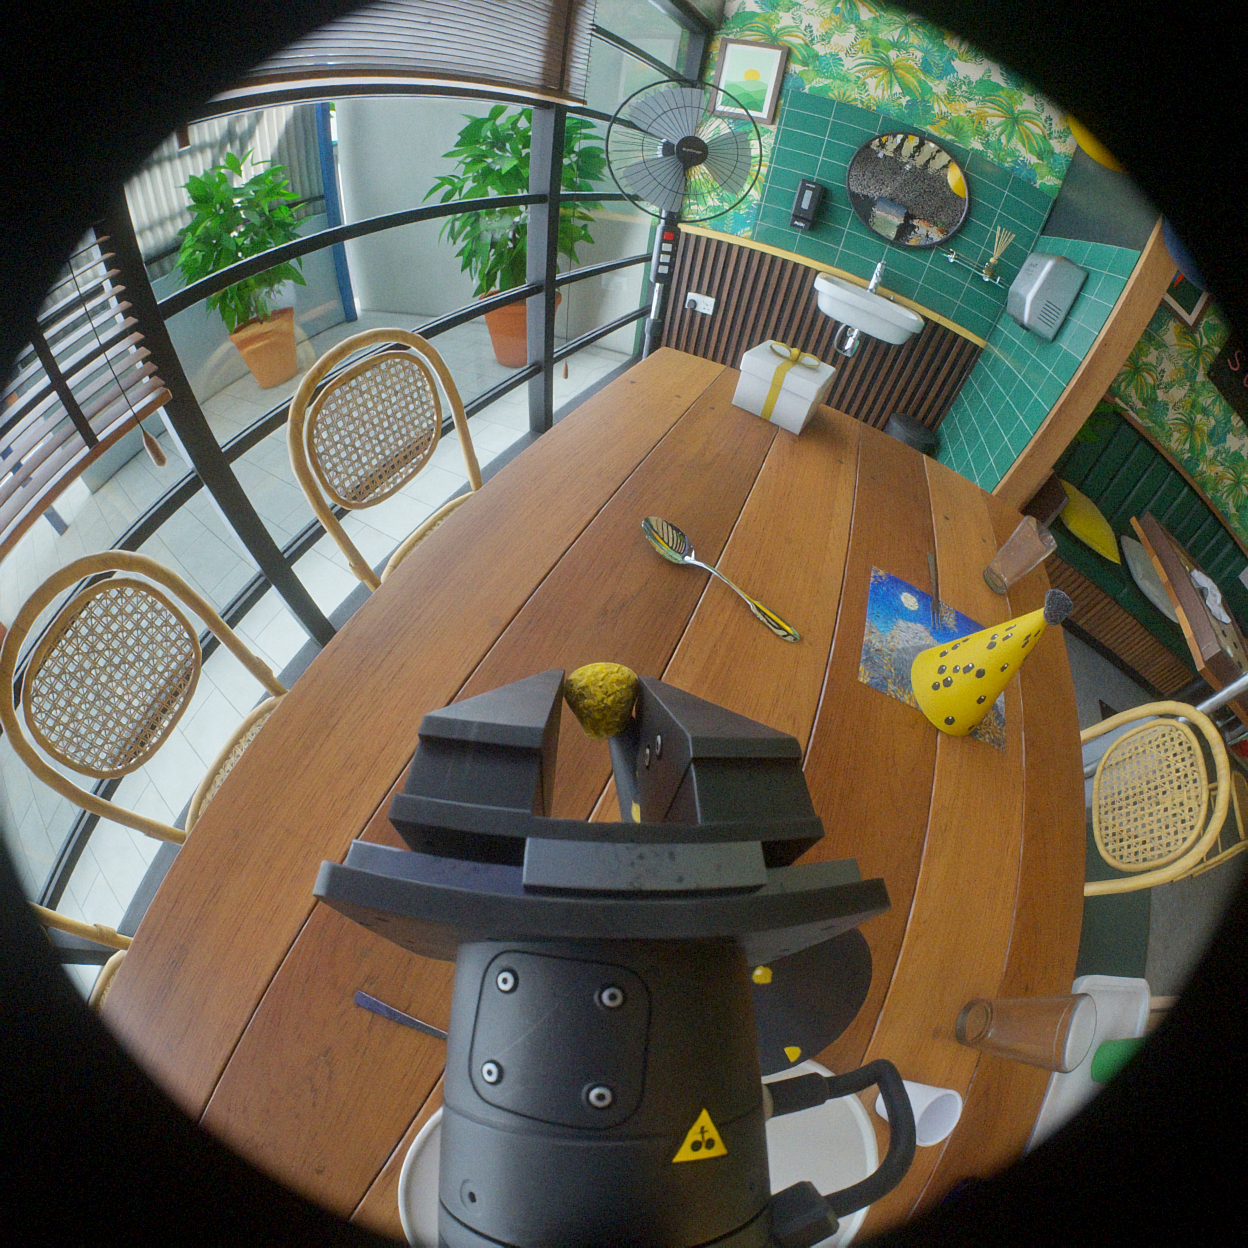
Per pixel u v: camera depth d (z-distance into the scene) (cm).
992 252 105.2
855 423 75.2
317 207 186.5
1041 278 71.5
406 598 40.4
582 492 51.9
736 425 66.3
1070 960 23.0
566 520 48.8
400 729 33.1
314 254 209.5
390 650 37.0
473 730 8.0
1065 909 26.7
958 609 49.4
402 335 59.6
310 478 54.9
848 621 45.5
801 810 7.7
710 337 205.5
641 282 207.6
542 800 9.4
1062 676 45.5
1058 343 80.2
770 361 62.2
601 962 5.4
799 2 51.8
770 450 63.3
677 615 43.1
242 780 27.5
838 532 54.0
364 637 37.3
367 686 34.7
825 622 44.9
